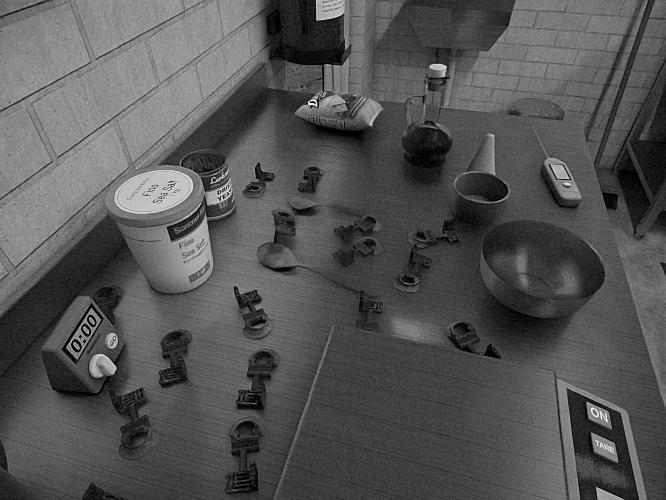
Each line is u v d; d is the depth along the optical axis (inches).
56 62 19.79
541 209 27.63
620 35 79.77
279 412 17.86
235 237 25.79
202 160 26.96
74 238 22.17
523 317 21.37
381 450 14.00
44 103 19.56
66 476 16.09
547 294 22.35
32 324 20.19
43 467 16.33
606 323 21.09
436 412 14.92
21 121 18.66
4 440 17.07
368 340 17.09
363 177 30.34
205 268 22.71
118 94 23.81
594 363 19.48
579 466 14.29
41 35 18.85
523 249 23.67
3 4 17.09
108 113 23.35
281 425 17.47
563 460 13.77
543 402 15.17
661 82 80.77
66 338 16.94
